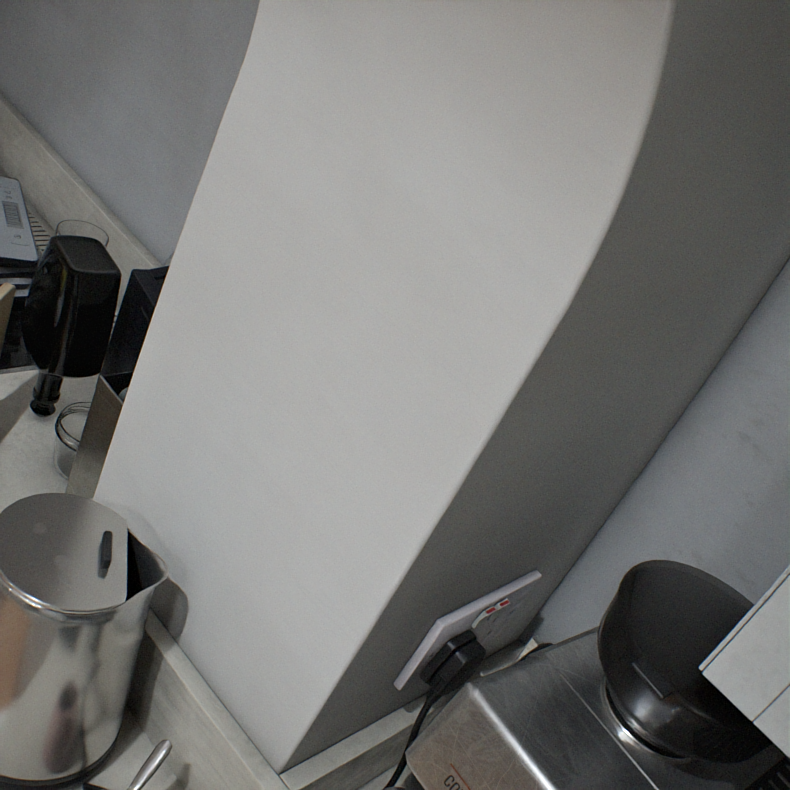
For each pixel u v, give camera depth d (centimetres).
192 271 71.4
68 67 142.7
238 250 67.5
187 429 74.5
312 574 67.0
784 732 44.9
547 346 52.0
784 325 75.9
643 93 41.8
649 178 46.8
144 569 72.6
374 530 62.2
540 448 62.5
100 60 136.5
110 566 67.9
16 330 123.4
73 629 64.1
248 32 114.1
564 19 43.2
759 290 74.4
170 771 80.4
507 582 80.0
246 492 70.6
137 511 81.2
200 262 70.6
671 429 84.3
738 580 81.6
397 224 57.3
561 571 91.3
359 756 78.5
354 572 64.0
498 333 53.5
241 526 71.6
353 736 79.5
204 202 69.3
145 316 103.7
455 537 62.9
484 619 77.9
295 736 71.1
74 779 74.1
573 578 93.6
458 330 55.3
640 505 87.4
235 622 74.0
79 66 140.5
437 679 76.3
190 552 76.7
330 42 58.0
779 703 44.9
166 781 79.4
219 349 70.4
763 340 77.3
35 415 110.9
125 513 82.6
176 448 75.9
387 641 68.3
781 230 68.1
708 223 56.6
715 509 82.3
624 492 87.3
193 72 122.2
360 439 61.9
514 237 51.7
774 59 47.7
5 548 65.0
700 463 82.8
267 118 63.6
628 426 73.5
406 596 64.3
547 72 46.0
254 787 72.4
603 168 46.0
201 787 77.7
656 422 78.6
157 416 77.1
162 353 75.4
